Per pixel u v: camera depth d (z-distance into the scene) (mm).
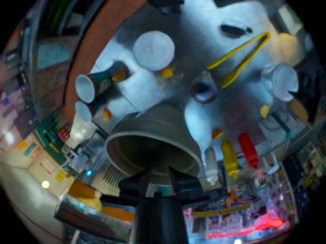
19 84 383
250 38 155
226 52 211
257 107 271
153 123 177
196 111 348
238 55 203
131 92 356
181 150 334
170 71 287
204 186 2854
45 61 572
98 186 387
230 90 273
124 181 111
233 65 226
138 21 204
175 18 186
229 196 1155
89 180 408
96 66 313
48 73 763
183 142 162
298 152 1026
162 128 169
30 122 905
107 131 528
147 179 152
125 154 304
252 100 265
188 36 213
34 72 488
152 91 339
